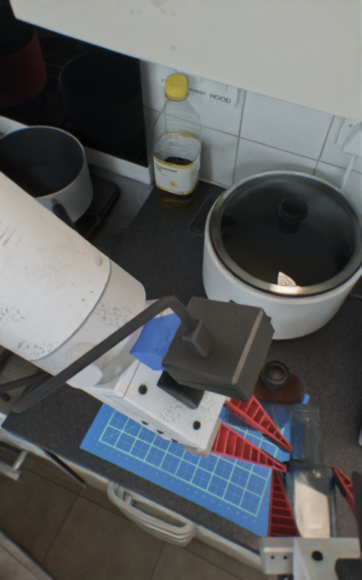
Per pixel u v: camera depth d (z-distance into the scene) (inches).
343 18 13.91
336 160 33.55
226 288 29.23
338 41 14.44
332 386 31.49
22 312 9.43
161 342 9.96
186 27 16.04
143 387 11.28
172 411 11.85
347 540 11.88
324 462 29.14
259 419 14.89
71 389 31.23
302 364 32.23
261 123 33.56
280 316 28.90
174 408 11.90
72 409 30.58
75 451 29.31
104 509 60.26
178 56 17.03
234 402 14.36
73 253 9.97
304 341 33.08
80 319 9.91
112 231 38.44
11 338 9.85
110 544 58.46
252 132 34.51
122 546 58.36
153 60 17.60
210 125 35.58
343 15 13.85
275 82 16.28
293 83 16.04
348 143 29.04
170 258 36.47
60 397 30.97
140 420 12.68
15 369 32.52
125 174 41.03
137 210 39.56
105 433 29.74
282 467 15.33
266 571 12.39
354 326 33.70
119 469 28.81
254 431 29.87
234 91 31.32
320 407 30.79
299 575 11.51
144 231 37.75
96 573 57.08
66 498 60.88
